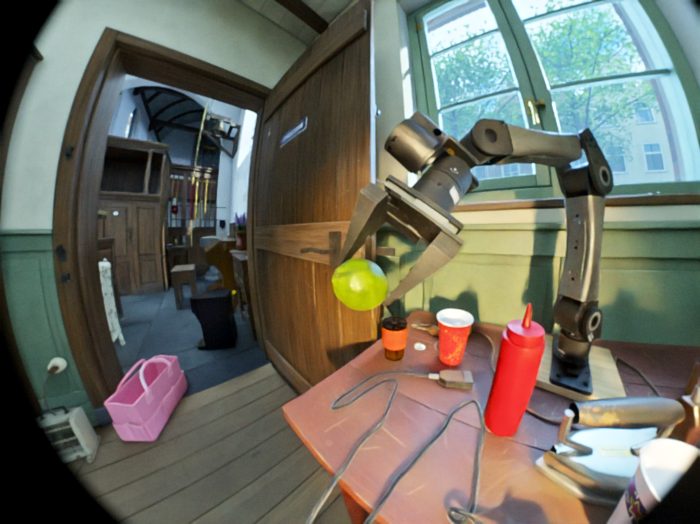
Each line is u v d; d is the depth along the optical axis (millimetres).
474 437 160
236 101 1082
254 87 1001
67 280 282
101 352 385
